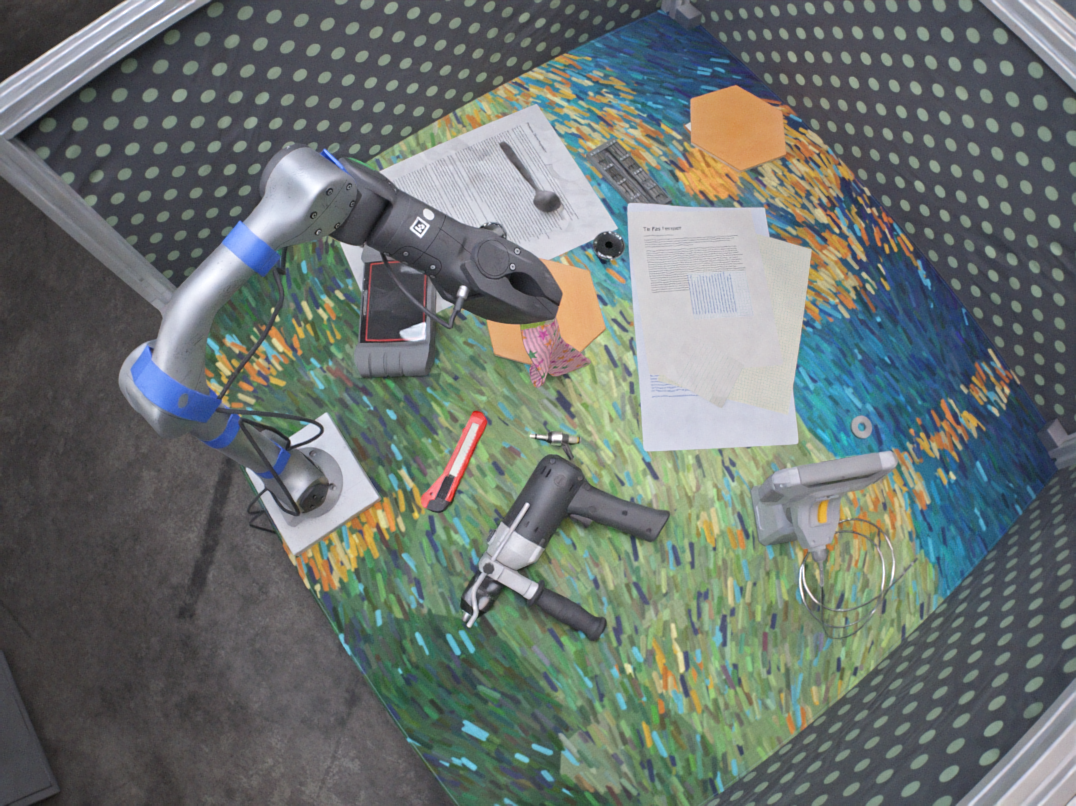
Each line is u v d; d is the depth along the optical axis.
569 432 1.065
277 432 0.790
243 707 1.588
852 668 0.951
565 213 1.171
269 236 0.576
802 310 1.115
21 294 1.945
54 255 1.983
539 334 0.823
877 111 1.035
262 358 1.107
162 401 0.555
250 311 1.132
